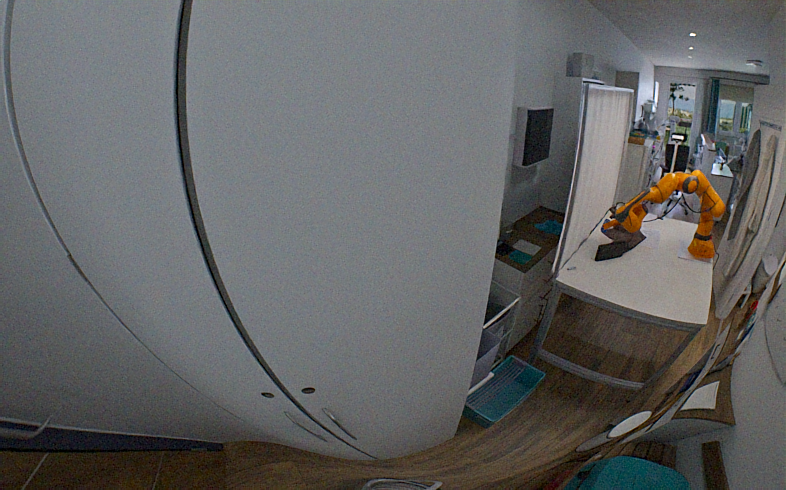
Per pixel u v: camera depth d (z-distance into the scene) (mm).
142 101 147
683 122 7483
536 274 1415
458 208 458
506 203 1727
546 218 1885
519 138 1668
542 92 1885
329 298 300
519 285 1312
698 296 799
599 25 2706
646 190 1275
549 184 2016
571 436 521
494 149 509
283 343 245
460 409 625
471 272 511
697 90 5425
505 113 520
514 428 749
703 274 954
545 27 1836
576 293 1123
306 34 263
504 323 1263
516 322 1369
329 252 300
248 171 232
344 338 315
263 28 231
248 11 217
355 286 328
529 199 1948
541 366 1277
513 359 1198
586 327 1593
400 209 372
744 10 1449
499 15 478
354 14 298
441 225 434
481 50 454
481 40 452
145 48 144
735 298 946
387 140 348
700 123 5820
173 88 174
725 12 1694
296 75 261
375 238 347
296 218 270
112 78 111
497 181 529
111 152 109
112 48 106
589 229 1596
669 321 737
